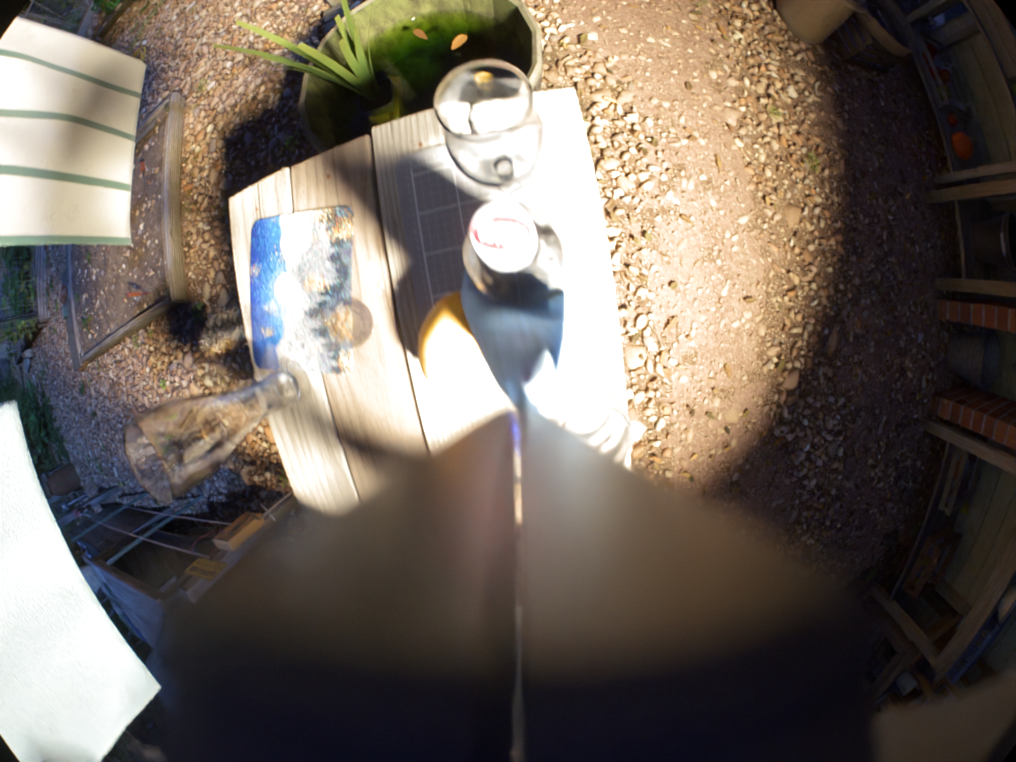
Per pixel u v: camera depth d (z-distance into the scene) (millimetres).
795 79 775
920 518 1168
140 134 917
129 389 1414
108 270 1140
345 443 451
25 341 1484
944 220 772
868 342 1010
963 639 463
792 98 807
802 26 620
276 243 386
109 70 167
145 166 979
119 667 173
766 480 1196
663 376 1135
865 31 464
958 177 570
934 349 953
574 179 343
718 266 1026
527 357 125
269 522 1210
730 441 1170
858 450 1126
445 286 385
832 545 1257
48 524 154
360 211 373
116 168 259
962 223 609
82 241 232
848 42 584
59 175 160
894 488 1144
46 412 1732
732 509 1239
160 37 813
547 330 177
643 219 1024
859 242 921
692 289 1056
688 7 748
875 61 576
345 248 382
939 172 710
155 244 1096
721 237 1000
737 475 1195
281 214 379
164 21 764
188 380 1343
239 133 1016
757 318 1048
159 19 755
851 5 363
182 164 1051
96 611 180
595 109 940
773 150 892
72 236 213
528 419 81
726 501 1233
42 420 1790
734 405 1136
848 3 363
